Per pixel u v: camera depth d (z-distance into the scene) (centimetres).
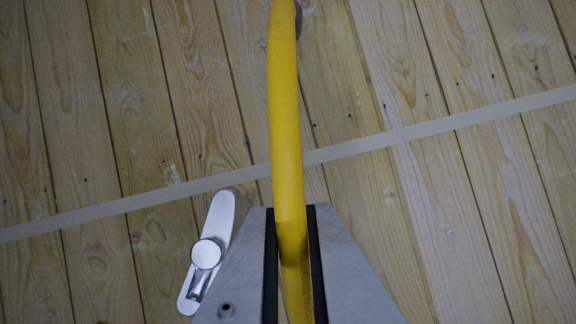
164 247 41.8
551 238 40.5
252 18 44.8
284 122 8.5
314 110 43.2
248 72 44.0
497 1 44.1
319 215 9.3
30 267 42.0
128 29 45.2
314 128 42.9
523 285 40.0
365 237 41.2
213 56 44.4
